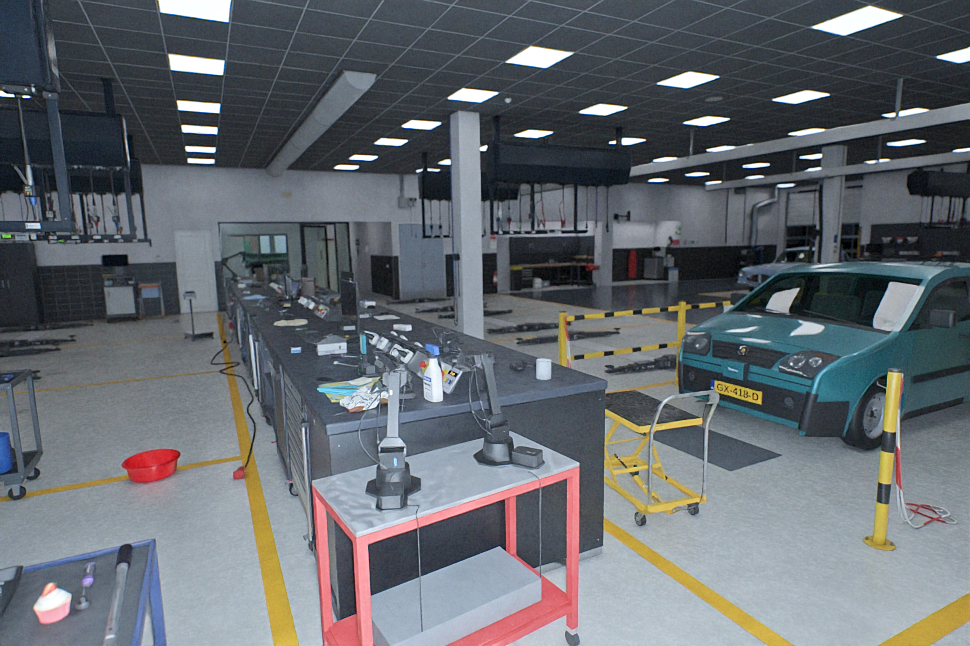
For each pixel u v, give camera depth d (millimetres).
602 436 2957
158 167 14073
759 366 4637
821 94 8387
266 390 5337
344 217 16295
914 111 9691
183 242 14610
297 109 8675
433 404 2539
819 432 4283
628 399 3821
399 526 1825
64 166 3795
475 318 9526
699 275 23058
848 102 8959
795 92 8265
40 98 7769
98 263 13756
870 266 5270
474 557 2495
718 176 19342
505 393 2700
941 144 13400
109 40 5674
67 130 6659
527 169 9560
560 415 2814
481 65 6701
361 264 20604
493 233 9590
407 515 1846
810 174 13498
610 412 3551
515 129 10549
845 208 22159
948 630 2427
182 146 11625
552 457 2316
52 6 4863
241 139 10995
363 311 6152
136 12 5016
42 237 6824
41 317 13203
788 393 4390
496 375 3069
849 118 10188
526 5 5028
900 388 3005
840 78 7580
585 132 10982
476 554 2690
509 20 5360
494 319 12471
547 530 2868
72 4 4830
